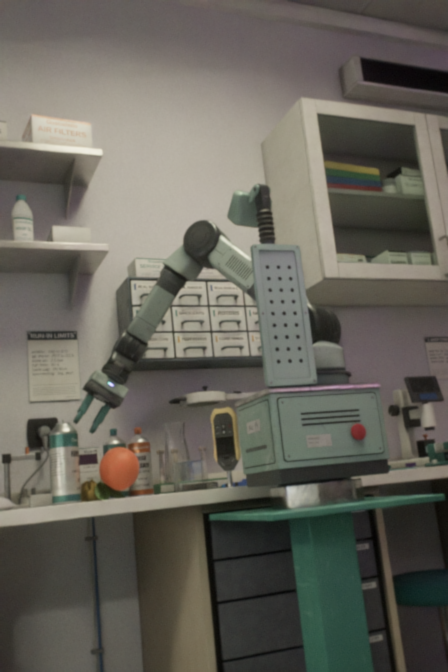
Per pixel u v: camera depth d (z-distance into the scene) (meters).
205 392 2.125
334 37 2.862
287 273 1.474
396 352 2.606
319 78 2.781
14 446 2.020
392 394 2.554
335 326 1.569
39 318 2.135
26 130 2.143
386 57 2.945
